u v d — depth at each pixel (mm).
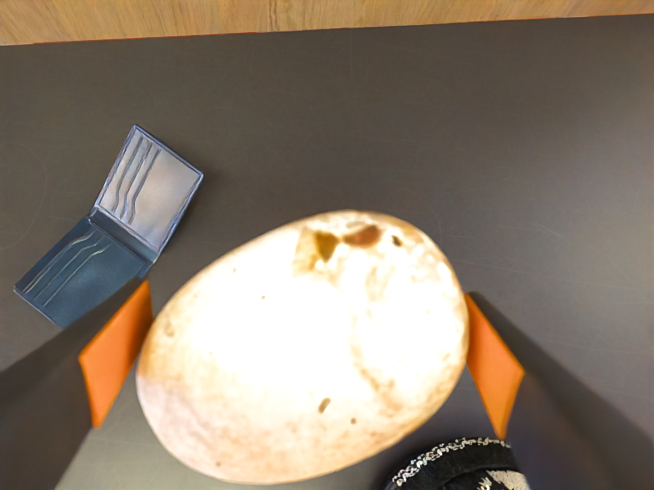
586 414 74
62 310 389
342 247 98
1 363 376
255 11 483
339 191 464
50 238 412
